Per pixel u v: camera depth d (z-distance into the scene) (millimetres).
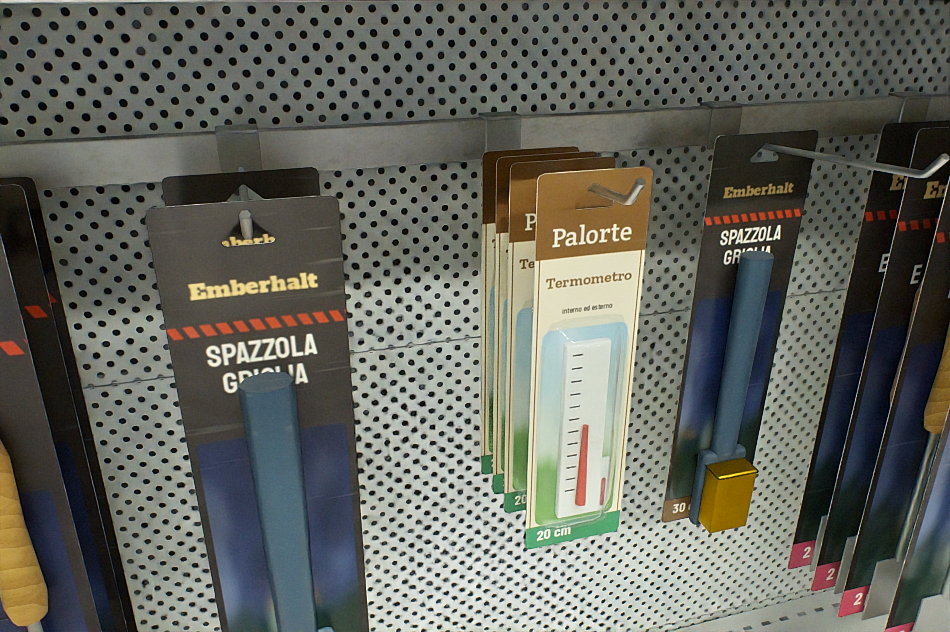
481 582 790
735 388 646
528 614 825
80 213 585
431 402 695
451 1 575
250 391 390
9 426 428
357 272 630
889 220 661
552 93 623
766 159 705
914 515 687
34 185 464
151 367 609
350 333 685
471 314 675
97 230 561
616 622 871
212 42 538
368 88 580
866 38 690
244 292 387
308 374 417
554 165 469
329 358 416
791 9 658
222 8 563
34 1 244
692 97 661
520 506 568
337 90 574
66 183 501
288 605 454
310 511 455
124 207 561
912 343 624
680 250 714
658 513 827
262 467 410
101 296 579
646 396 765
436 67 589
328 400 427
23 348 413
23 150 487
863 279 679
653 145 614
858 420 696
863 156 735
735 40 653
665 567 860
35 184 464
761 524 931
